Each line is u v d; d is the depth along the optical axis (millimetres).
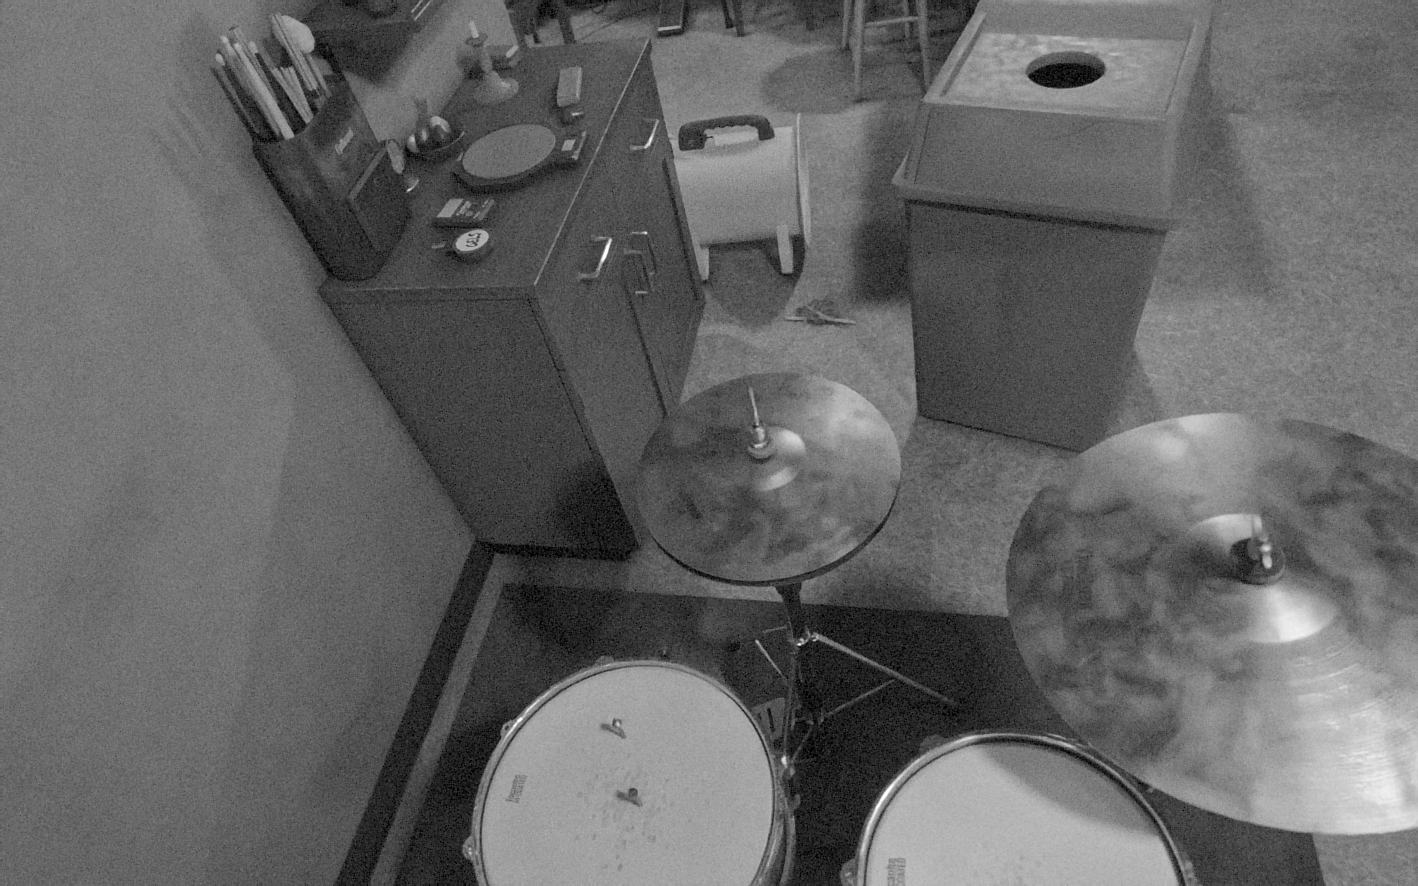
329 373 1574
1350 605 674
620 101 1794
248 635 1397
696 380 2458
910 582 1930
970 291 1843
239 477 1372
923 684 1768
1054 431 2047
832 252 2722
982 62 1720
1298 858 1464
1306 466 766
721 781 1058
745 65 3619
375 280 1520
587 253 1664
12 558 1036
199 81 1281
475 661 1985
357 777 1676
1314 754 629
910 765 839
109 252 1147
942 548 1972
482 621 2058
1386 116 2686
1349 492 738
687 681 1151
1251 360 2166
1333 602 677
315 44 1517
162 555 1237
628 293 1908
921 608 1885
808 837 1616
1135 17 1693
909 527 2023
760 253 2781
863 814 1626
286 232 1460
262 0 1397
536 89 1891
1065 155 1530
